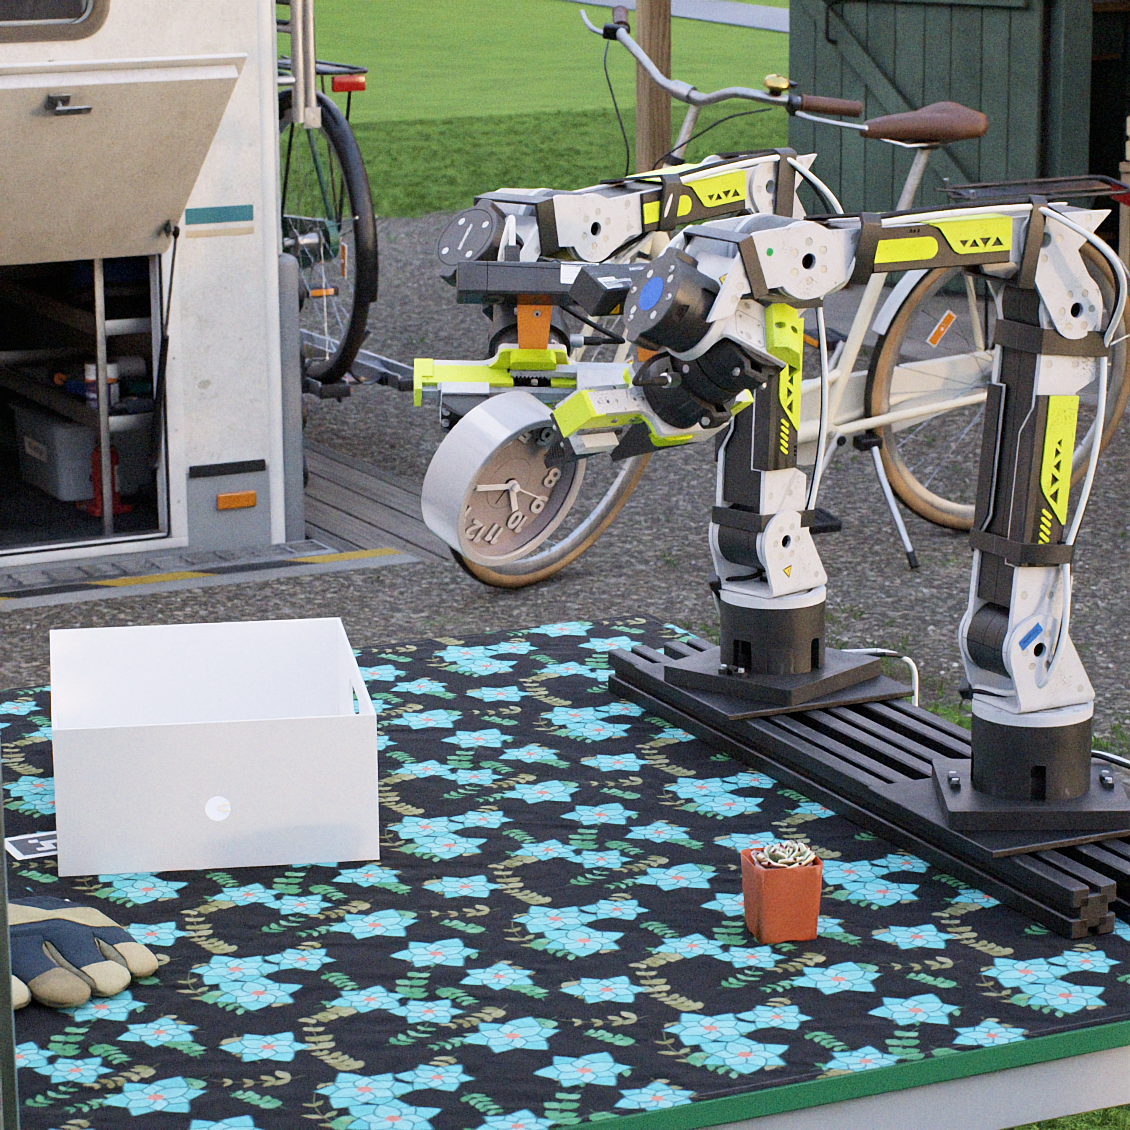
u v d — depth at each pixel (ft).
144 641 9.397
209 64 20.857
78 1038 7.326
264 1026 7.393
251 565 22.751
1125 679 19.632
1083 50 33.483
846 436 23.004
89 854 8.435
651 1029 7.358
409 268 37.286
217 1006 7.518
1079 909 7.897
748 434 9.463
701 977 7.682
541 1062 7.169
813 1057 7.185
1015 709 8.295
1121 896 8.058
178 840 8.463
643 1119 6.898
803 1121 7.111
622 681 10.081
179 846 8.467
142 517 24.258
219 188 22.796
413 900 8.240
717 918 8.089
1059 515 8.210
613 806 9.001
